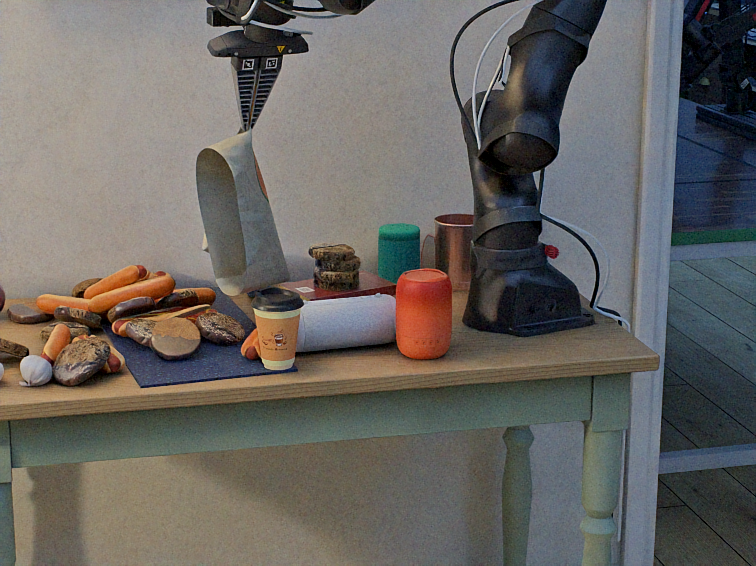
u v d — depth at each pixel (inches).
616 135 121.61
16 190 112.04
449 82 117.41
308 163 116.50
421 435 124.34
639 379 126.59
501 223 104.00
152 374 97.06
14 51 109.54
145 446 96.87
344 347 102.15
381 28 115.15
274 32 98.46
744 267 241.06
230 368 98.22
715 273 237.73
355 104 116.17
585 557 107.13
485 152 104.24
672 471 144.64
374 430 100.16
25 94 110.47
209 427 97.52
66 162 112.35
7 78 109.90
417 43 116.07
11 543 96.90
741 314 217.46
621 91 120.77
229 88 113.70
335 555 125.30
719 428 175.76
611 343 103.91
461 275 115.29
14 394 94.00
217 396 95.45
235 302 112.57
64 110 111.38
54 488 118.43
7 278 113.52
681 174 161.63
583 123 120.72
